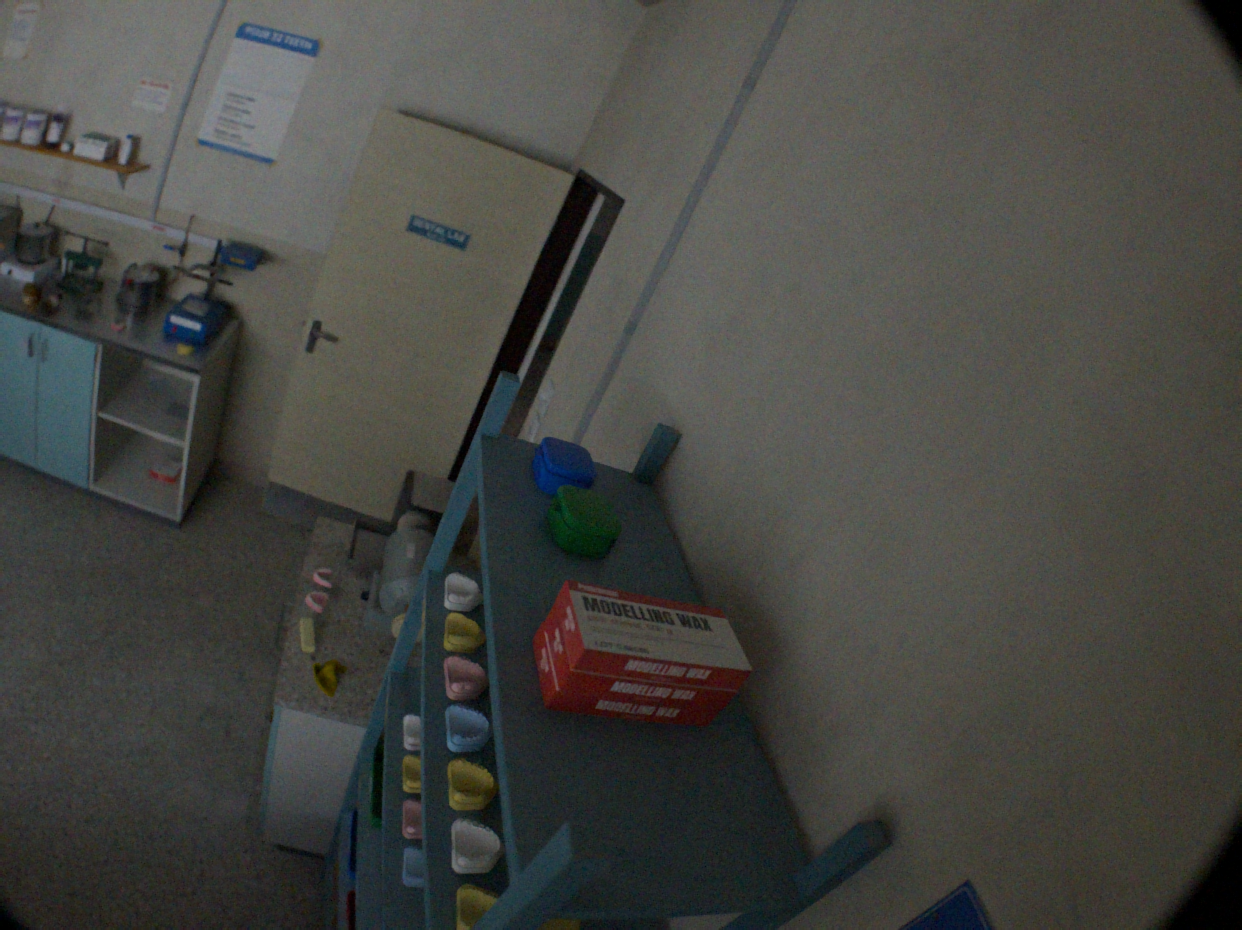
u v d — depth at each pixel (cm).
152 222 255.3
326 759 149.1
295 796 156.2
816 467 78.6
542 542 87.5
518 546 84.5
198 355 245.7
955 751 47.1
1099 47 45.2
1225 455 31.3
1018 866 36.0
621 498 107.3
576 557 87.7
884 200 78.3
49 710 165.6
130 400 259.2
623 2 249.5
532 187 260.9
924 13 75.5
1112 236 44.4
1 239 221.2
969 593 52.2
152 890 136.1
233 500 313.8
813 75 103.5
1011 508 50.5
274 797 155.8
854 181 85.6
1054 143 51.8
